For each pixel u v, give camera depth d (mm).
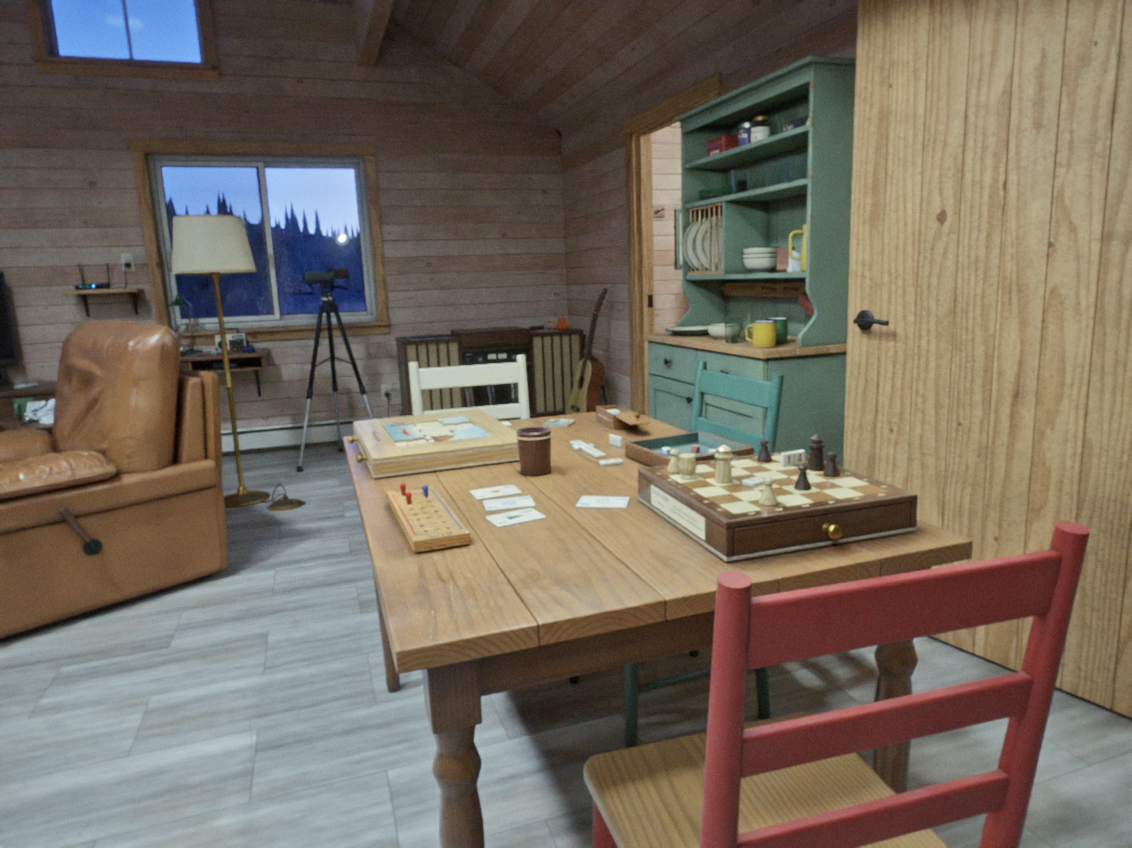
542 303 5847
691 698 2050
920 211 2165
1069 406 1894
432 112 5346
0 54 4480
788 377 2699
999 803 785
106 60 4622
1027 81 1878
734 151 3044
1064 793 1632
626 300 4812
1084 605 1926
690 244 3428
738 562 1065
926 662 2189
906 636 676
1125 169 1727
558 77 4756
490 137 5509
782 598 628
